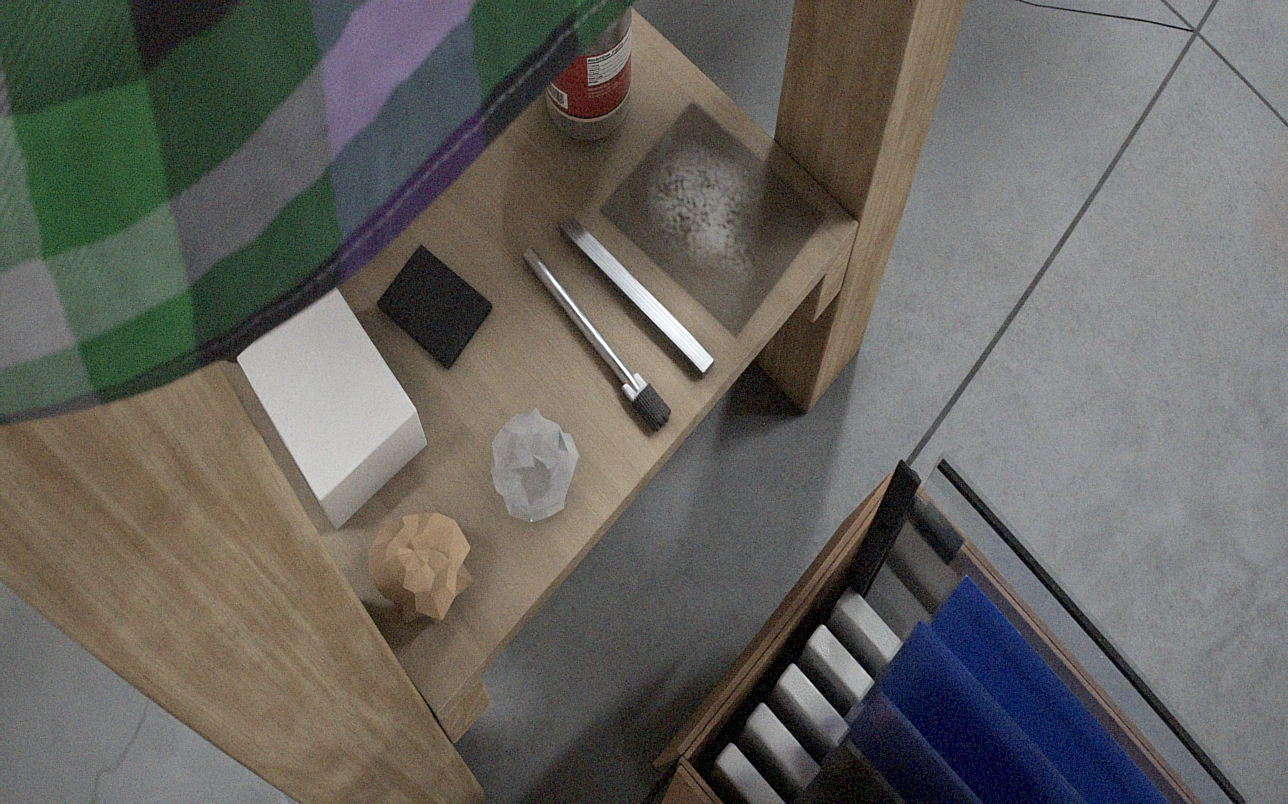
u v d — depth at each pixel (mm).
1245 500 1002
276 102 150
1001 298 1089
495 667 945
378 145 184
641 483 718
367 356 694
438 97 197
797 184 800
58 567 286
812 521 998
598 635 957
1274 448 1024
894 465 1019
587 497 707
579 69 741
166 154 136
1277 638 944
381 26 171
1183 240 1122
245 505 354
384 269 771
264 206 161
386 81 178
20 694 918
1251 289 1099
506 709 931
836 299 876
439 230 784
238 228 158
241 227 159
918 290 1092
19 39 118
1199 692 927
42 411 166
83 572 297
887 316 1080
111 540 301
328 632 463
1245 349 1069
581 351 747
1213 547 983
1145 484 1010
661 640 956
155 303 154
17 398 153
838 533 787
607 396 734
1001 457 1022
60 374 153
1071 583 972
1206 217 1135
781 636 693
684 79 837
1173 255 1114
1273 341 1074
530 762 913
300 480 709
